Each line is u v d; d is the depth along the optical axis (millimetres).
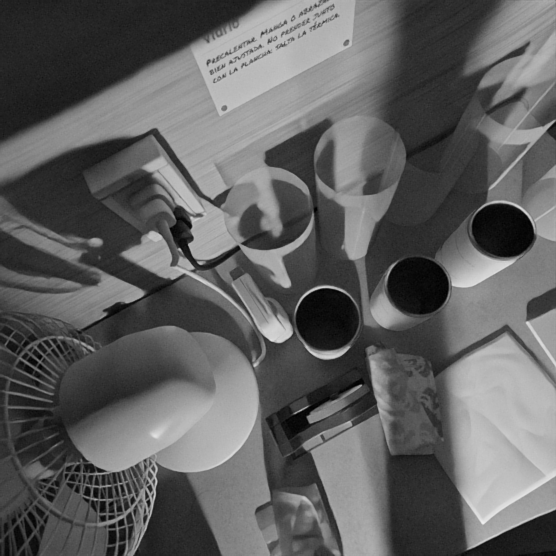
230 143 396
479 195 600
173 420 284
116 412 270
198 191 444
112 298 585
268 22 288
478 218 494
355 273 593
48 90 60
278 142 435
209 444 534
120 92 283
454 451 512
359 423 533
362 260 597
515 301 553
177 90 306
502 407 519
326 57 350
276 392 563
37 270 428
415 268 487
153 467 559
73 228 395
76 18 53
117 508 551
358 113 463
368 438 532
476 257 450
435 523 497
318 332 570
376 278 587
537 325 534
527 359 529
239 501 533
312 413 473
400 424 518
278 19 290
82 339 623
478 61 492
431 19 379
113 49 59
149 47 61
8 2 50
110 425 270
